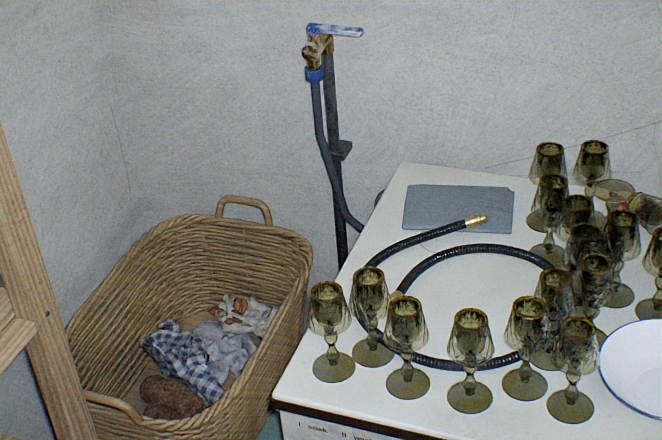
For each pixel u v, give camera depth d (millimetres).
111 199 1992
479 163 1745
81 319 1734
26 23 1658
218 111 1886
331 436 1298
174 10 1786
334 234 1964
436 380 1280
